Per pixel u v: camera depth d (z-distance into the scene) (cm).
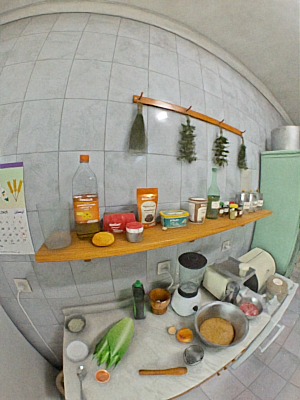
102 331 50.1
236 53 69.5
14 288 43.2
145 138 61.3
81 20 33.9
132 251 43.8
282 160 86.9
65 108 45.8
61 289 54.6
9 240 42.0
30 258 47.4
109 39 44.5
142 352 40.7
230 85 83.0
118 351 34.9
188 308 60.8
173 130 68.0
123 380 26.2
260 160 109.8
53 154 47.5
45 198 48.5
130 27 46.3
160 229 59.8
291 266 97.1
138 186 64.8
